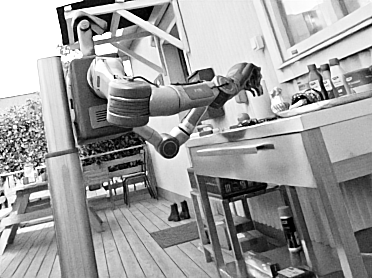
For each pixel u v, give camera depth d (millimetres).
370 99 1113
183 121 2021
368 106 1106
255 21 2614
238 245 2330
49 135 1483
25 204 5921
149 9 5196
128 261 3490
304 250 2059
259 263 1927
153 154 7373
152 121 6918
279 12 2396
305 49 2123
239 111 3140
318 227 2217
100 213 6922
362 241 1315
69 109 1544
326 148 1063
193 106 1093
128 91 961
